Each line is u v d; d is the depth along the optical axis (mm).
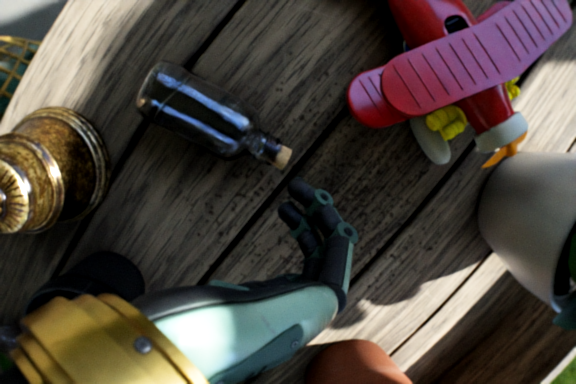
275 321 102
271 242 259
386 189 258
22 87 195
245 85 220
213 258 257
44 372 51
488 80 155
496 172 258
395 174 255
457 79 156
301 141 237
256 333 94
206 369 80
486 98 181
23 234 229
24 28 845
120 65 203
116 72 204
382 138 245
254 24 208
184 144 227
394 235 279
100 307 68
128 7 192
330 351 292
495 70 155
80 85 203
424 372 339
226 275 263
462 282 307
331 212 177
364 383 237
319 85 226
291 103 228
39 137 172
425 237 277
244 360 89
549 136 265
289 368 305
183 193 237
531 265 197
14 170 144
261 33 210
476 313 320
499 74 155
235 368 86
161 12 197
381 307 295
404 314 303
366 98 204
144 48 202
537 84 247
